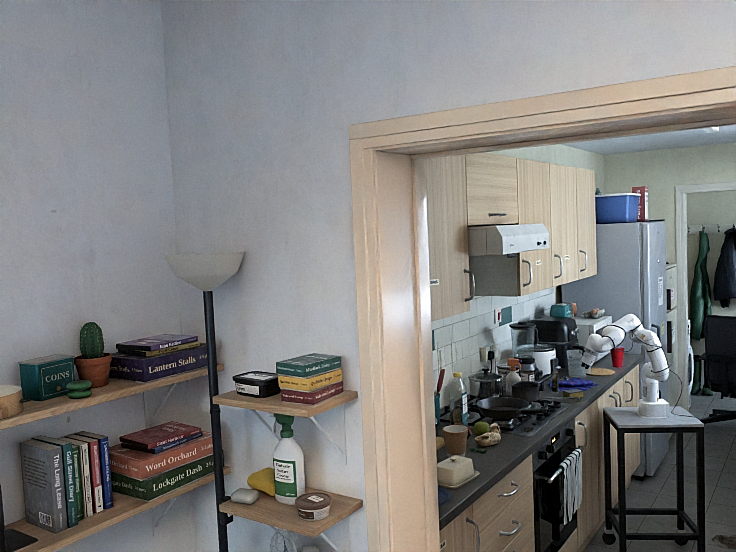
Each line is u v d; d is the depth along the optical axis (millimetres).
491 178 3178
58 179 1708
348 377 1700
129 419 1885
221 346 1949
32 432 1653
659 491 4493
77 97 1751
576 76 1323
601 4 1285
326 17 1645
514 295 3508
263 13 1756
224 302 1927
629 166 5863
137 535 1908
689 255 7070
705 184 5527
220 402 1680
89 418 1782
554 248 3928
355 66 1610
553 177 3910
